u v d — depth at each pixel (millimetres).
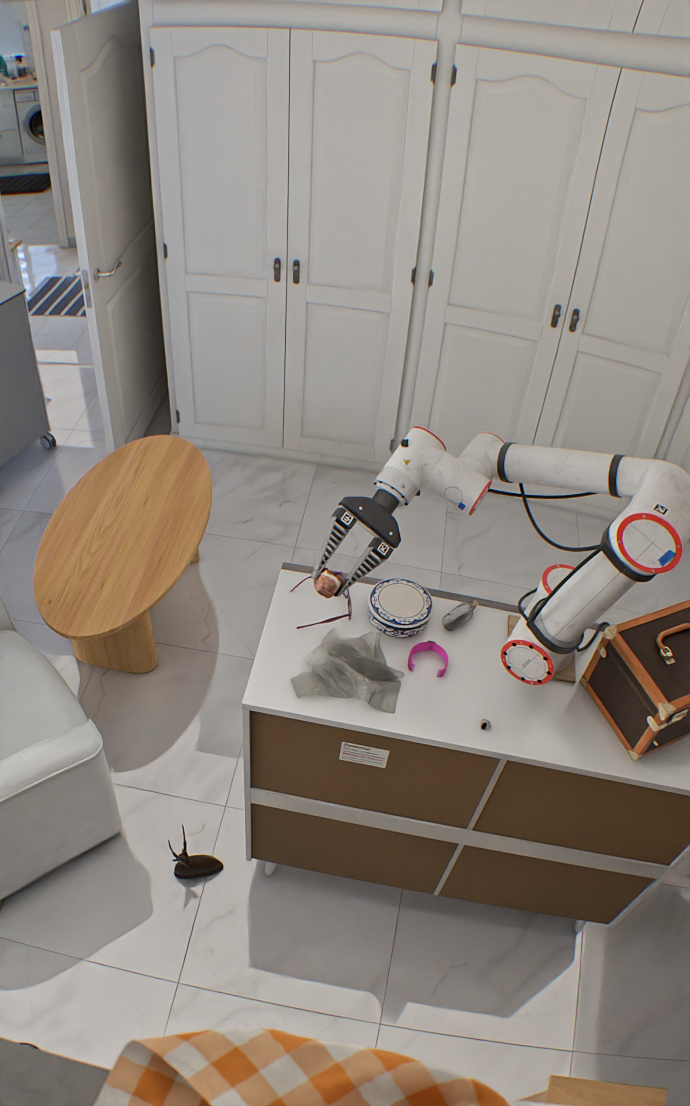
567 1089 1761
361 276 2783
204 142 2415
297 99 2205
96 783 2187
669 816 1701
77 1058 2226
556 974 2341
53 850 2375
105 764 2174
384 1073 564
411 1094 561
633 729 1598
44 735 2297
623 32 1790
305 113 2247
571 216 2328
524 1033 2243
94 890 2521
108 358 3089
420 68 2014
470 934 2425
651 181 2111
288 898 2504
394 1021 2282
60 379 4084
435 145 2262
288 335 3083
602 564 1310
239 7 1968
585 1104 1736
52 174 4613
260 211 2635
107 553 2732
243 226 2700
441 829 1971
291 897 2506
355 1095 562
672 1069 2139
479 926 2439
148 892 2518
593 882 2044
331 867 2318
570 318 2685
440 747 1695
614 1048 2195
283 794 2017
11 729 2311
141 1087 581
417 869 2204
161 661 3014
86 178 2406
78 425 3836
